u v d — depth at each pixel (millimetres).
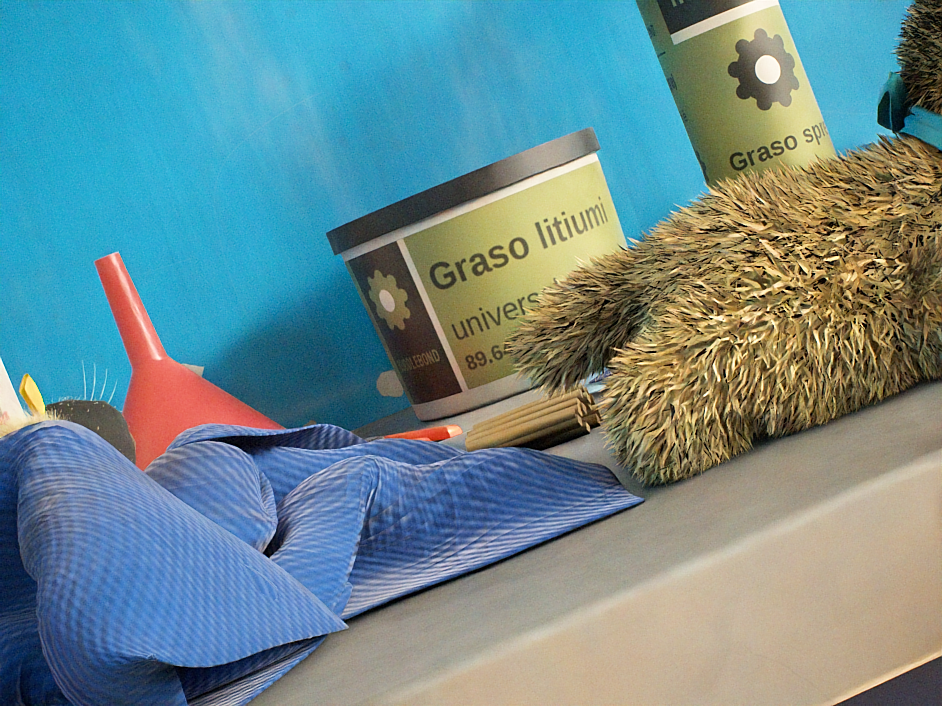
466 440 600
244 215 944
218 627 381
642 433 442
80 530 389
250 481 453
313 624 406
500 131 964
